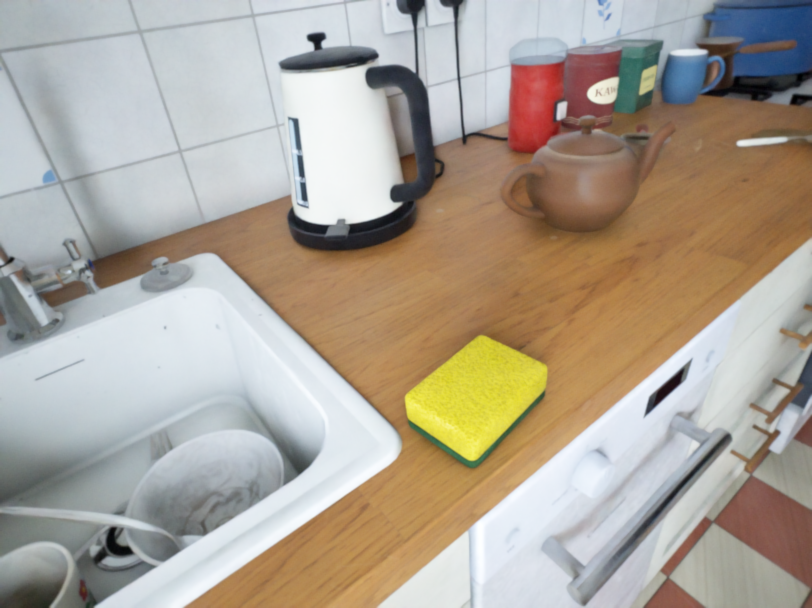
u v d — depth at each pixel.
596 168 0.555
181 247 0.687
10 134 0.575
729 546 1.145
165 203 0.708
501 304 0.503
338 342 0.476
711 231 0.587
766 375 0.902
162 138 0.673
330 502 0.331
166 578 0.296
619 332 0.450
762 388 0.972
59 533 0.510
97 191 0.651
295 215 0.670
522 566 0.493
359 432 0.377
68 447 0.567
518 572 0.492
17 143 0.582
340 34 0.768
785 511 1.201
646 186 0.712
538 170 0.583
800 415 1.218
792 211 0.609
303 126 0.579
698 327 0.486
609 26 1.147
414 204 0.680
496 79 0.999
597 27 1.123
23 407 0.526
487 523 0.392
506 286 0.530
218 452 0.522
